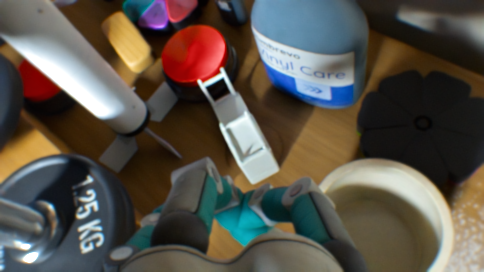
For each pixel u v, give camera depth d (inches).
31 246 11.08
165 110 18.13
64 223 11.77
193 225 4.97
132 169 17.46
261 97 17.45
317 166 15.47
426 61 16.27
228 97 17.01
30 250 11.05
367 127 14.80
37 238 11.09
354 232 13.78
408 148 14.09
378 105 15.07
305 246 4.52
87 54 12.50
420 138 14.14
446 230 9.85
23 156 15.96
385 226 13.62
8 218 10.05
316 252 4.51
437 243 10.39
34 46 11.02
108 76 13.60
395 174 11.11
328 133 15.95
